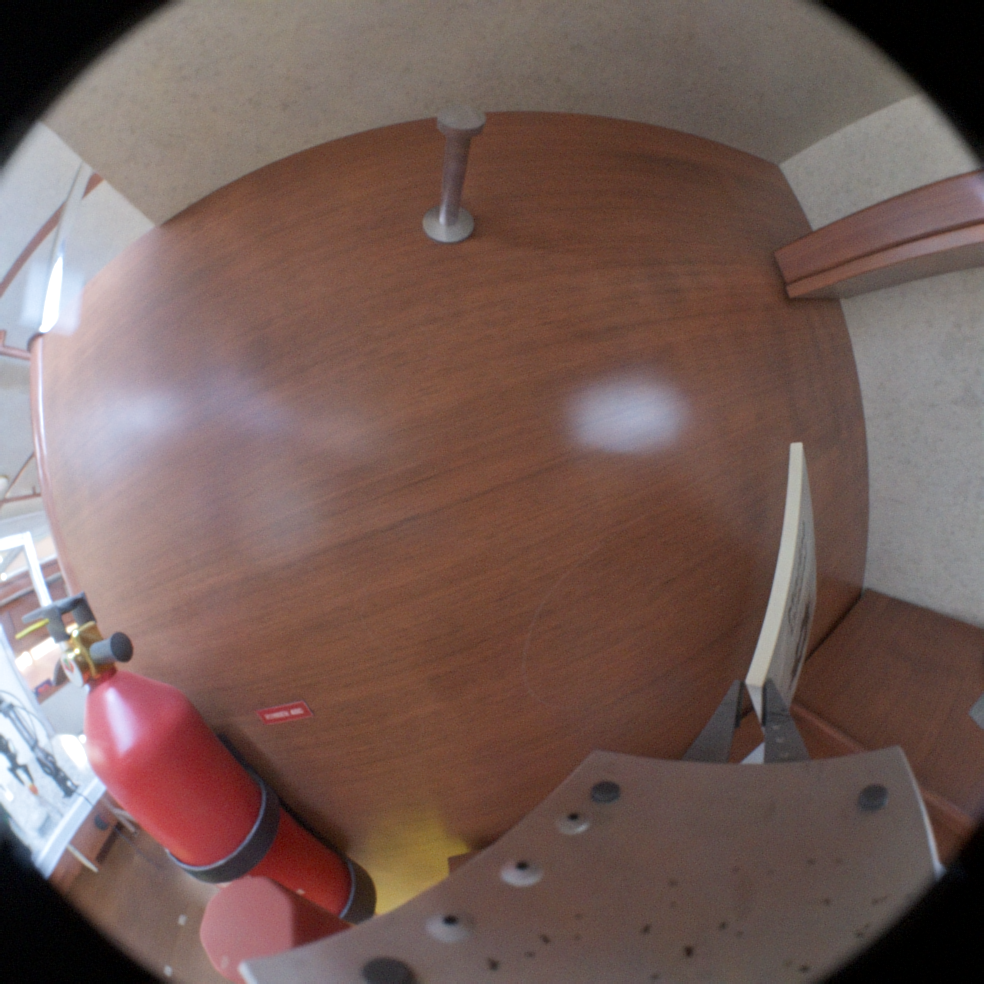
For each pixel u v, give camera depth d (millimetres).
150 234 138
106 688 104
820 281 187
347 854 223
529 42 101
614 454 222
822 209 217
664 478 231
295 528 191
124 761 81
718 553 249
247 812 136
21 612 771
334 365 186
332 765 210
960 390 129
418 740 220
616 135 196
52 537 139
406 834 230
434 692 218
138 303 147
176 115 59
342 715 208
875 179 112
